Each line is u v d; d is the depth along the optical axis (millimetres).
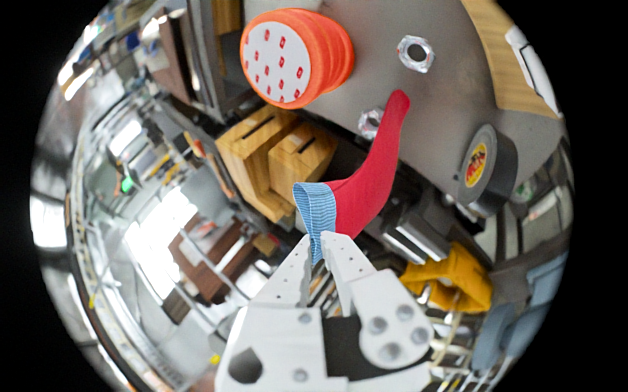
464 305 426
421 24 97
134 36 763
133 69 3560
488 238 879
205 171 825
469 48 74
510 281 194
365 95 240
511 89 54
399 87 193
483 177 112
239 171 490
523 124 66
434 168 246
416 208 395
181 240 1755
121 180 1151
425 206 321
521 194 303
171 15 166
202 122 1205
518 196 339
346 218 126
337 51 157
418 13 85
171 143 828
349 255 81
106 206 1155
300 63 157
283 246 1594
